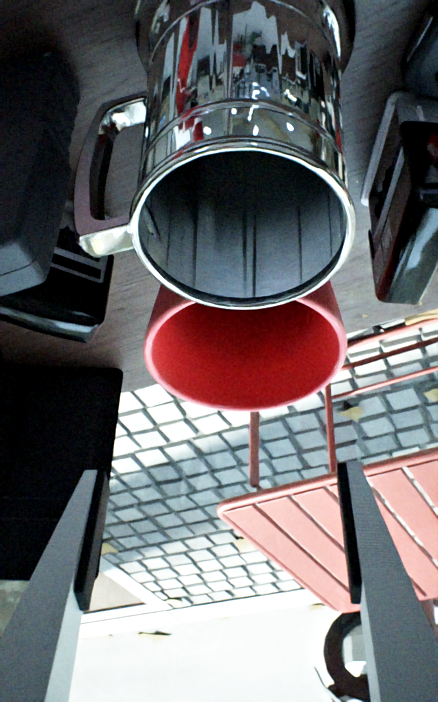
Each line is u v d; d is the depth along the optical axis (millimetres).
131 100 369
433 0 364
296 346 471
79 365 594
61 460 544
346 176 299
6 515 519
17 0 374
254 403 467
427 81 380
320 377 447
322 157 278
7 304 418
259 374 475
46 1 374
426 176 364
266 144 263
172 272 321
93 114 422
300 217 346
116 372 593
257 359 480
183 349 467
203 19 316
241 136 264
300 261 329
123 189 462
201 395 464
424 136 382
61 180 355
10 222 316
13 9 377
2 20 382
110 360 589
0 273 321
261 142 263
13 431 559
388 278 401
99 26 383
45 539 510
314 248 326
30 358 589
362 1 371
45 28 385
